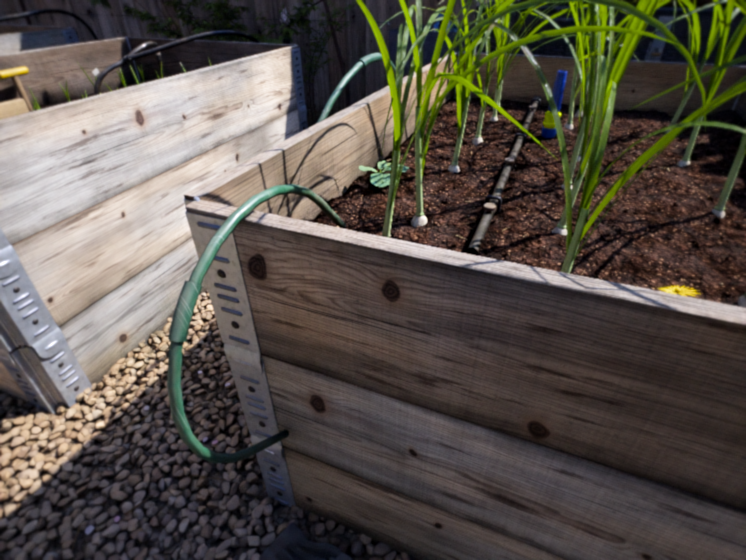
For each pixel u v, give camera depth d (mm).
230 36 2056
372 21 411
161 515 751
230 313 519
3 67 1360
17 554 701
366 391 505
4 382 943
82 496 795
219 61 1636
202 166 1177
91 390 992
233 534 736
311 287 446
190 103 1094
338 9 2070
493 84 1350
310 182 689
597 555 501
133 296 1051
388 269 393
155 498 788
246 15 2244
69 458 837
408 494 592
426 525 622
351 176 824
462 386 438
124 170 958
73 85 1569
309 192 525
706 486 387
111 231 957
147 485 795
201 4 2303
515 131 1091
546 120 1008
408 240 652
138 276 1053
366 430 548
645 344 335
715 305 313
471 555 619
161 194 1066
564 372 379
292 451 658
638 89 1214
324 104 2361
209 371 1041
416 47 529
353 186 811
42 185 805
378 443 554
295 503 759
